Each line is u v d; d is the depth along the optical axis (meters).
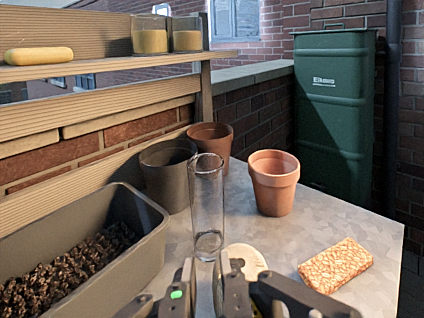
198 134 0.675
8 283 0.330
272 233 0.425
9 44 0.382
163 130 0.687
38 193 0.414
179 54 0.529
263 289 0.122
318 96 1.179
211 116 0.754
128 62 0.416
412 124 1.240
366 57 1.062
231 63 3.204
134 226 0.431
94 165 0.485
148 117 0.642
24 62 0.330
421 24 1.177
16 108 0.392
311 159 1.240
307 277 0.330
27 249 0.353
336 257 0.358
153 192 0.473
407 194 1.280
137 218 0.423
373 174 1.382
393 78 1.209
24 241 0.351
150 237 0.327
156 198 0.474
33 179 0.453
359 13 1.350
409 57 1.217
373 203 1.398
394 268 0.352
